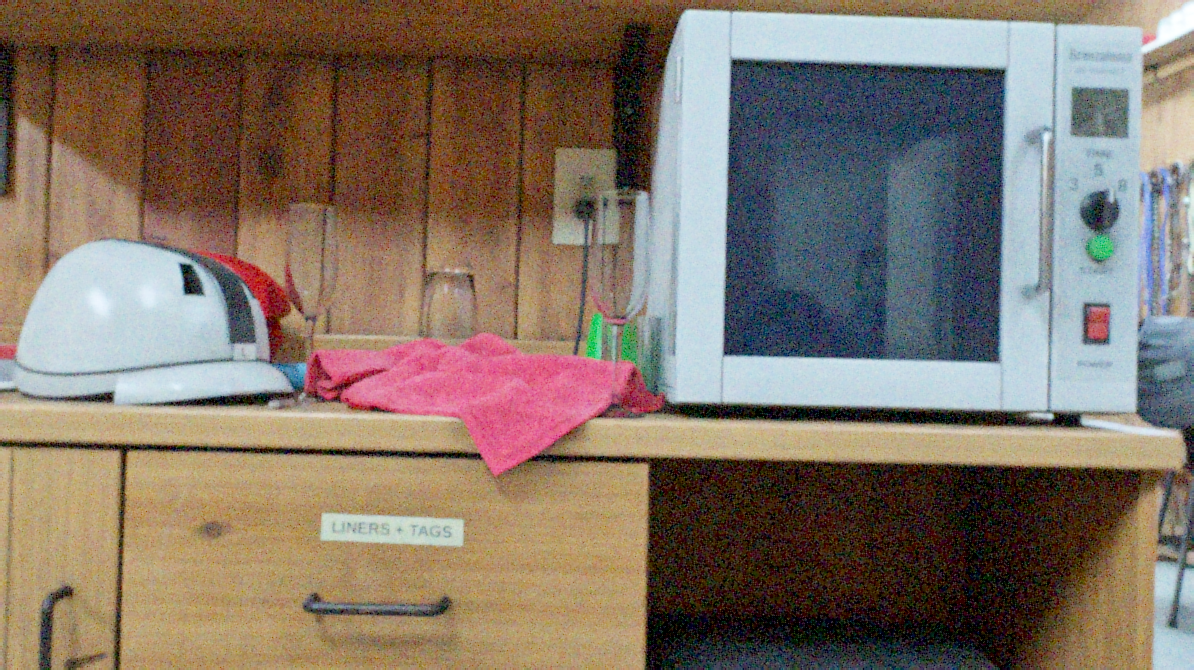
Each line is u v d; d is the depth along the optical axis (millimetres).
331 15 1242
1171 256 4908
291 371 1299
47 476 956
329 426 954
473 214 1434
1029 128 1006
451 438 957
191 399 1083
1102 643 1062
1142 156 5281
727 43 1000
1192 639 3406
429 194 1434
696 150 998
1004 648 1299
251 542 960
